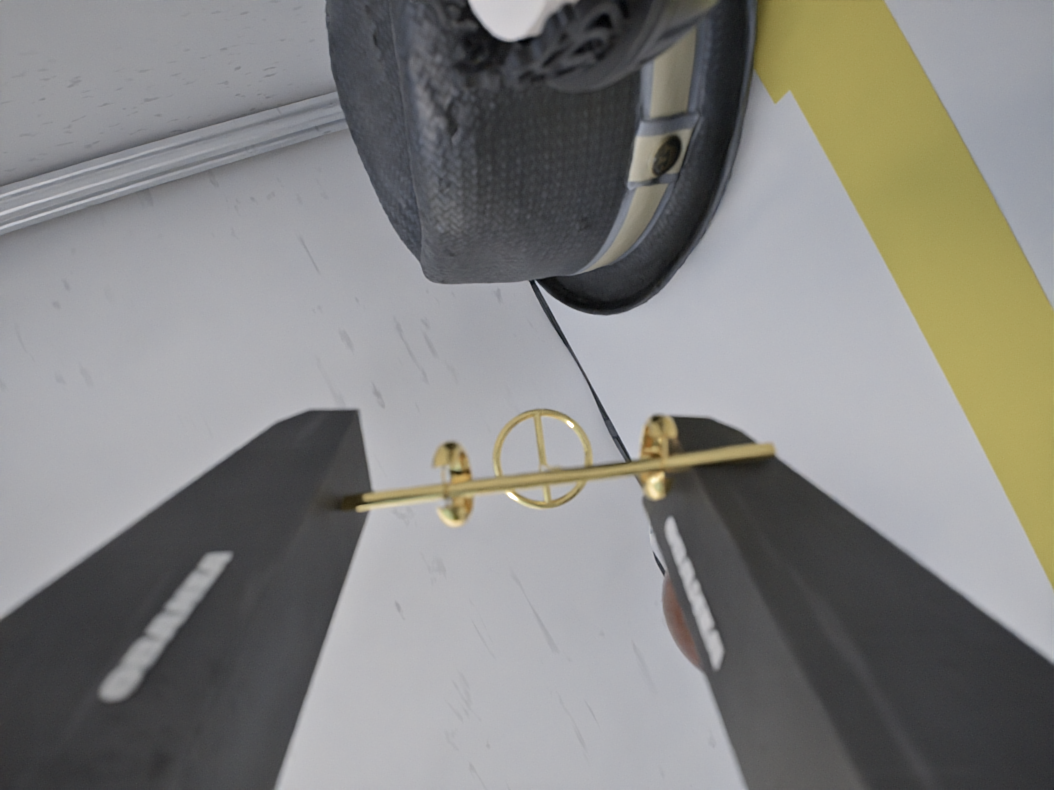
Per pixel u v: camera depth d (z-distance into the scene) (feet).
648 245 0.876
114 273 1.102
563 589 1.272
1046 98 0.377
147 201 1.169
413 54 0.521
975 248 0.466
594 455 1.382
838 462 0.737
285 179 1.263
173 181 1.195
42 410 1.031
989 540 0.586
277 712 0.198
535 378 1.338
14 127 0.941
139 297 1.102
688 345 0.918
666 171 0.702
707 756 1.319
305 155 1.294
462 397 1.280
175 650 0.166
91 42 0.867
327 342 1.220
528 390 1.326
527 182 0.652
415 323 1.290
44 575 0.985
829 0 0.473
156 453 1.085
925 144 0.462
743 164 0.643
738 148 0.595
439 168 0.604
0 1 0.733
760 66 0.563
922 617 0.190
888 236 0.530
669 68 0.600
